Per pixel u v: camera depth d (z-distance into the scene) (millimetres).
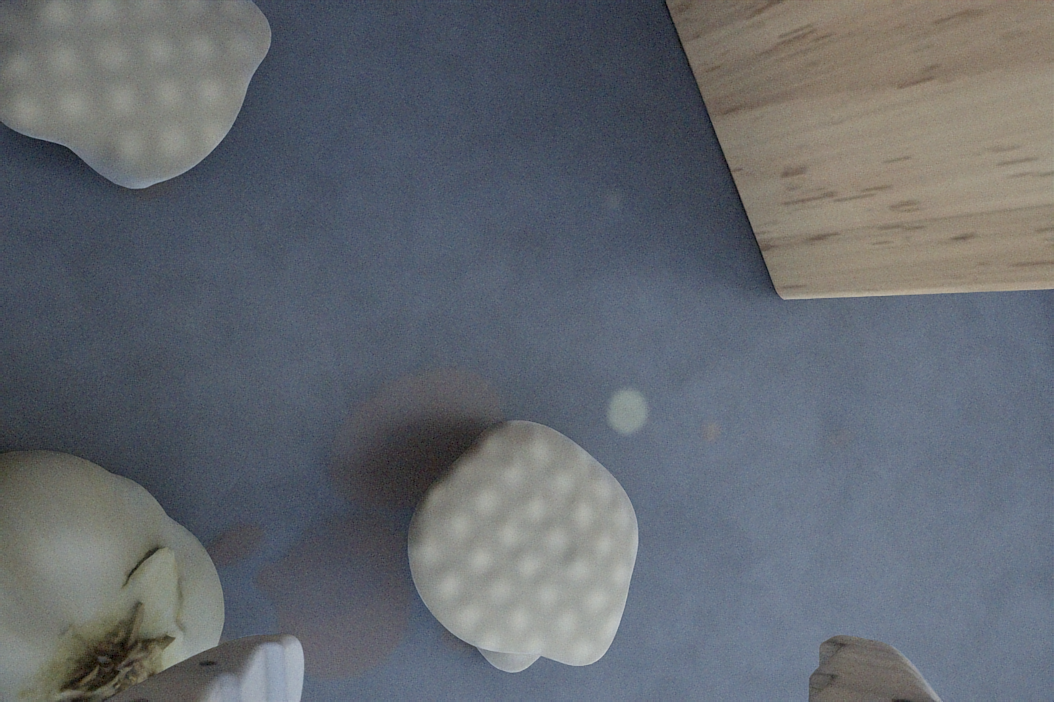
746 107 179
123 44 134
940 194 152
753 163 184
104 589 127
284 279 166
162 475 160
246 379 164
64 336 155
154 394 159
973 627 214
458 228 175
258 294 164
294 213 166
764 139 179
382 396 171
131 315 158
